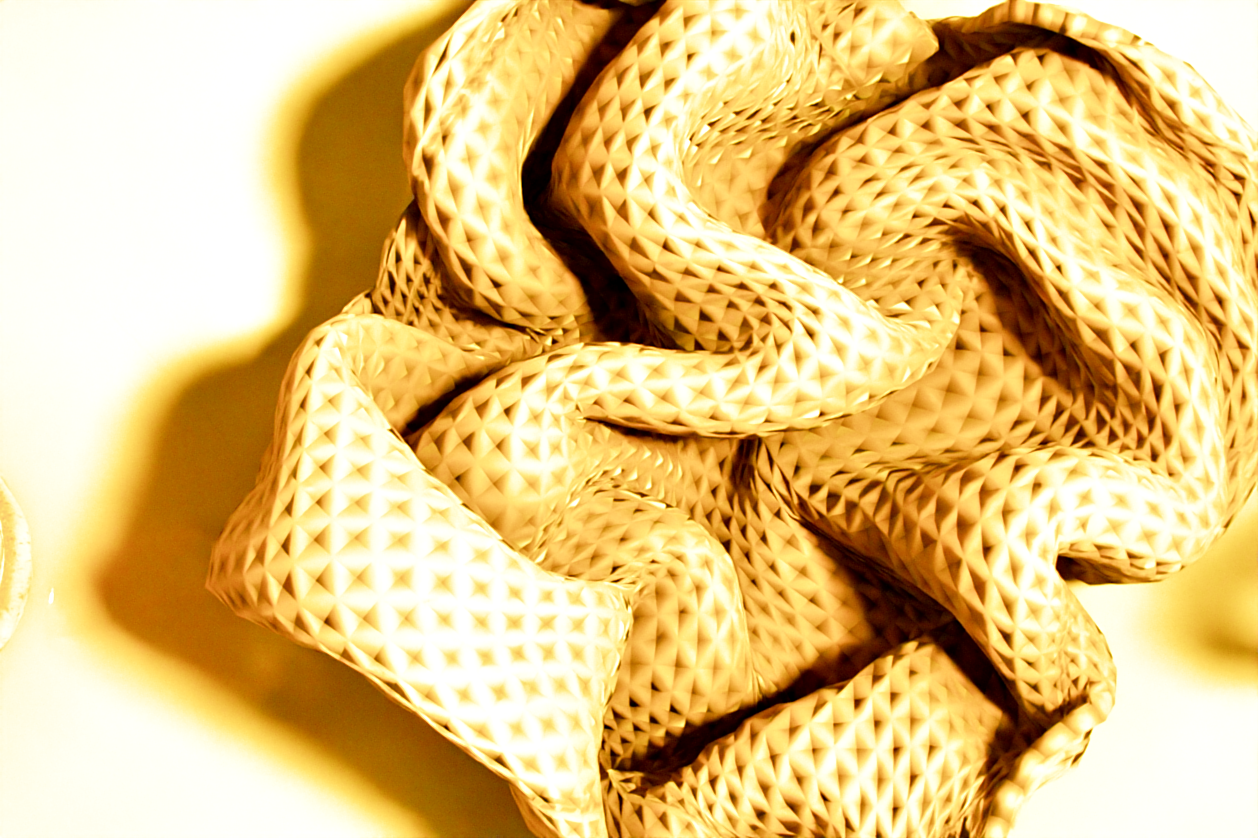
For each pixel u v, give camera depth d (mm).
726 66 347
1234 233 345
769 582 357
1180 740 351
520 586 331
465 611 329
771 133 363
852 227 348
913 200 347
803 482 356
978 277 354
